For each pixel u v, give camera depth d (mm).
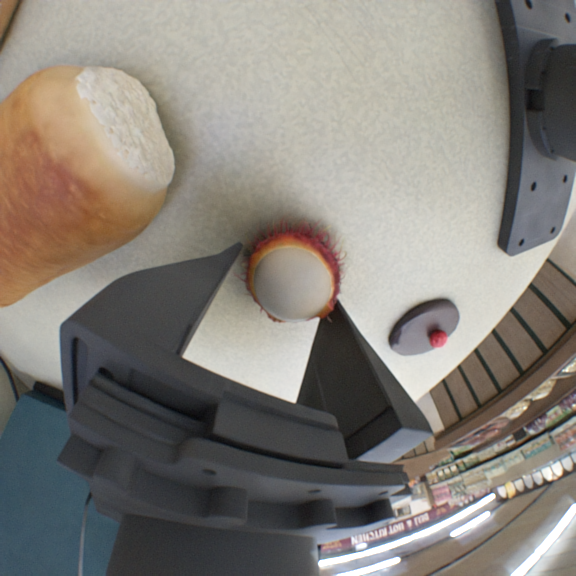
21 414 179
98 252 67
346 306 146
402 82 71
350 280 133
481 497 7628
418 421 61
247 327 154
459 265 130
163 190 77
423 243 119
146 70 64
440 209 107
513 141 77
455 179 96
